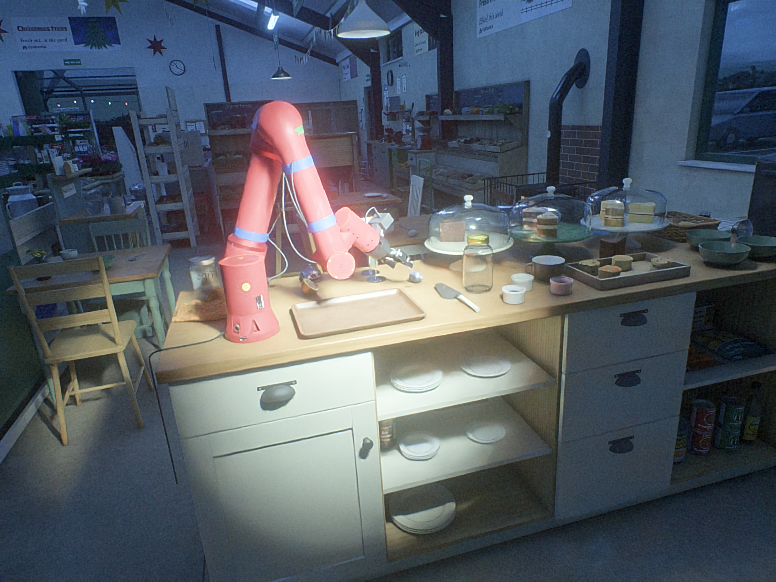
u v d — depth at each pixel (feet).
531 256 6.605
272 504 4.915
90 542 6.518
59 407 8.442
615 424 5.802
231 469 4.688
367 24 11.702
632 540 6.061
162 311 12.416
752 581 5.484
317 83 50.867
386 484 5.390
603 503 6.127
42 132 25.921
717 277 5.498
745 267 5.753
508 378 5.585
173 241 22.940
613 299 5.192
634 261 6.110
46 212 12.323
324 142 17.769
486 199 19.914
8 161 25.586
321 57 50.080
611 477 6.035
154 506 7.057
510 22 19.703
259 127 4.431
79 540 6.561
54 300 7.942
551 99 16.156
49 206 12.566
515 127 20.330
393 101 33.696
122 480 7.616
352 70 45.382
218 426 4.502
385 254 5.366
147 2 45.197
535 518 5.991
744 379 7.219
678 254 6.363
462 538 5.772
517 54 19.570
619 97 14.275
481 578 5.686
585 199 16.797
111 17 44.802
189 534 6.540
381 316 4.957
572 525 6.321
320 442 4.859
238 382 4.433
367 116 43.332
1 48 43.413
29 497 7.390
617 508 6.517
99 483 7.584
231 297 4.515
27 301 7.821
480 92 22.725
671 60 12.893
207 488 4.649
